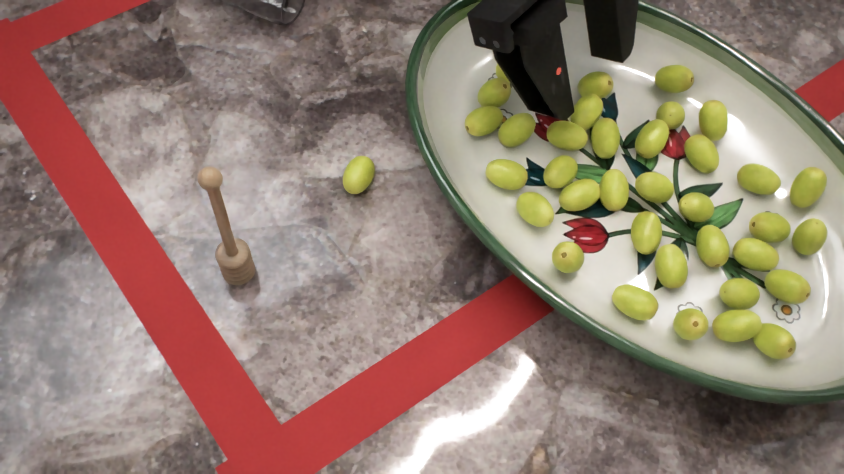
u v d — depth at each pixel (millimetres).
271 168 541
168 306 489
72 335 478
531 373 481
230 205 525
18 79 565
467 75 573
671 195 521
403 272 509
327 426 459
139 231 513
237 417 459
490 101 545
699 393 480
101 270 499
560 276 498
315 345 482
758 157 550
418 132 505
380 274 507
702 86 568
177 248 509
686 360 469
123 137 547
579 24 586
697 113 567
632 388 479
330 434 457
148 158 540
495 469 452
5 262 498
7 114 551
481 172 535
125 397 461
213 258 507
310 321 489
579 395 476
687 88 554
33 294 489
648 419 471
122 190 526
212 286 497
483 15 445
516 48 489
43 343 474
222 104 564
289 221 522
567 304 453
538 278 461
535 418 468
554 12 456
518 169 517
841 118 586
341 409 464
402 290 502
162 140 547
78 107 557
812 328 493
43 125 548
